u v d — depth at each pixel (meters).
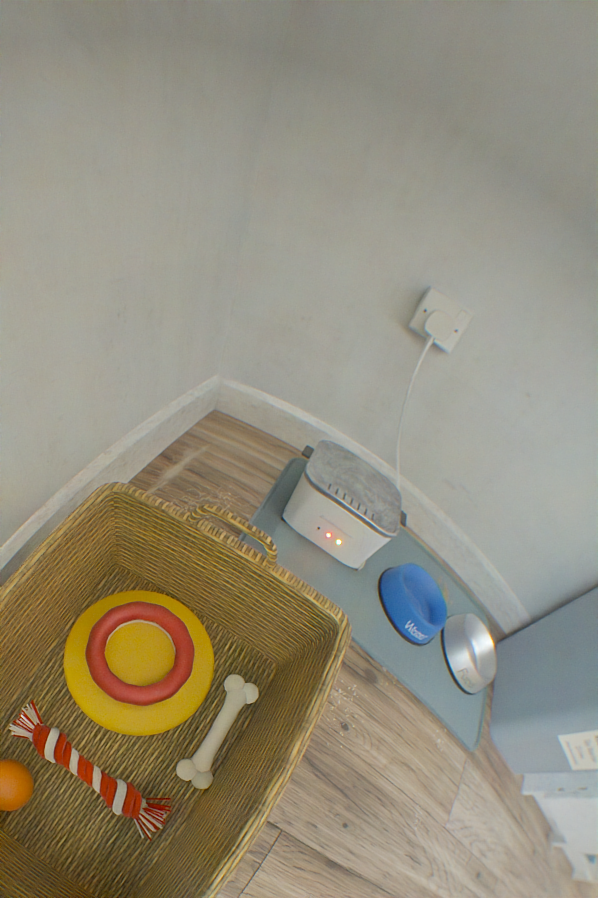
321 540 0.469
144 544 0.386
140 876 0.366
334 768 0.402
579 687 0.172
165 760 0.402
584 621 0.170
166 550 0.371
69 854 0.373
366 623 0.454
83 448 0.384
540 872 0.283
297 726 0.260
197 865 0.270
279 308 0.288
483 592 0.460
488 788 0.372
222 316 0.347
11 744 0.408
